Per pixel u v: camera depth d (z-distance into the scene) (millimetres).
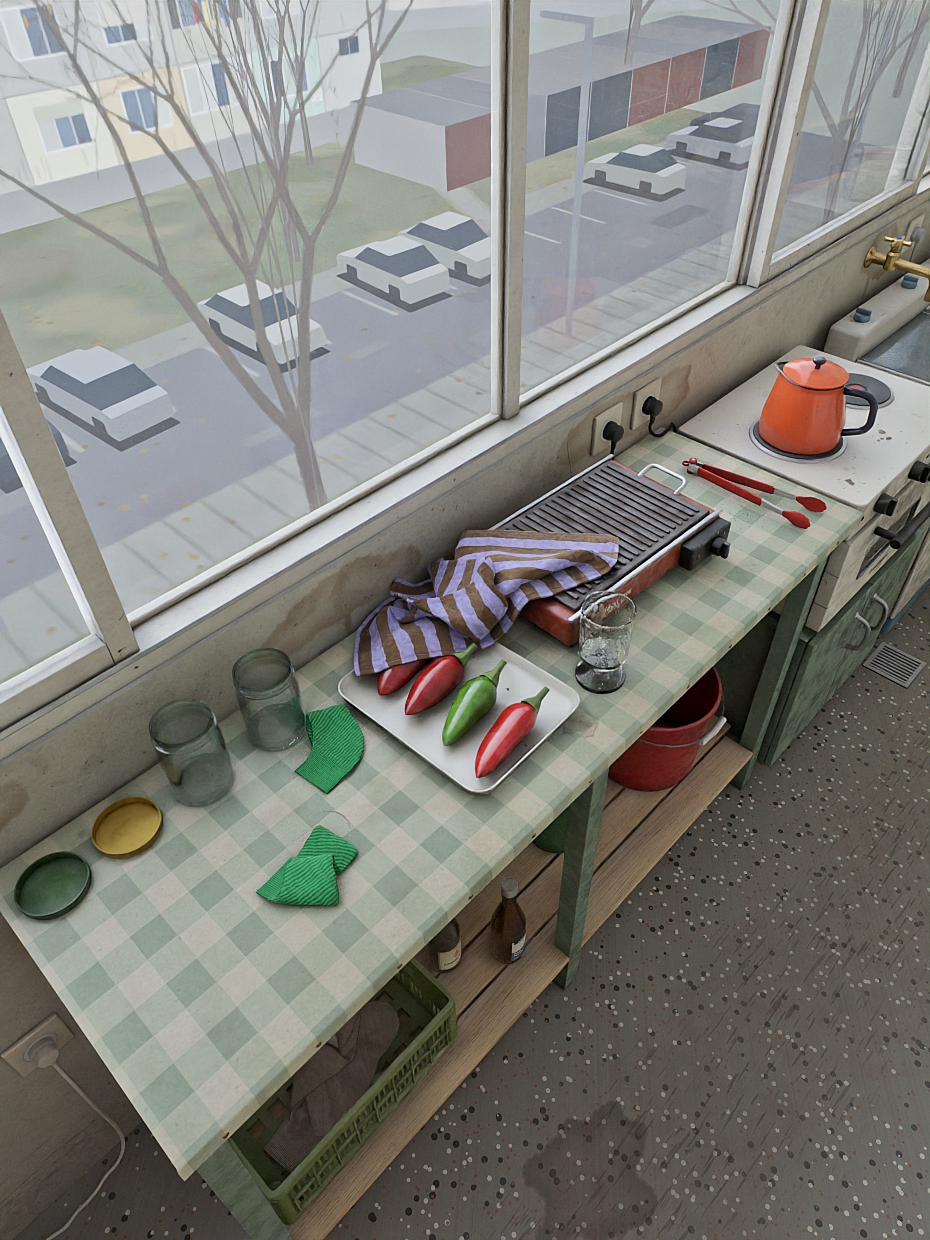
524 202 1296
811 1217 1534
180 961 997
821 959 1866
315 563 1271
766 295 1938
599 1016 1784
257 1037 935
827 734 2308
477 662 1330
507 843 1102
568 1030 1765
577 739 1222
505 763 1190
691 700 2040
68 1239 1527
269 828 1124
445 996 1496
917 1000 1802
